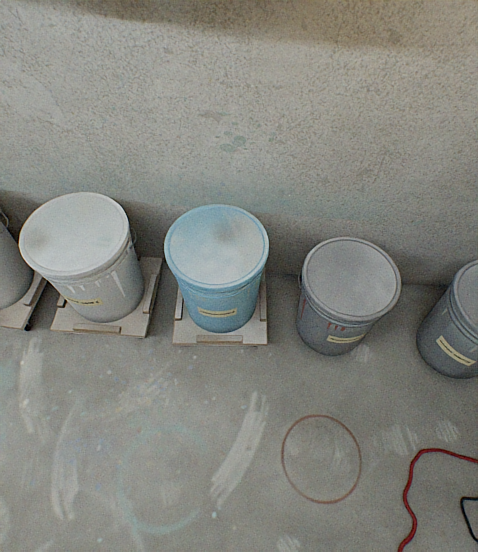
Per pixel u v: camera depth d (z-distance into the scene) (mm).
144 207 1401
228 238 1180
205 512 1227
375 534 1208
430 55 877
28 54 968
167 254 1143
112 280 1227
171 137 1129
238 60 922
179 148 1160
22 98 1070
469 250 1438
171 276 1667
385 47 869
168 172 1246
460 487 1279
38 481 1268
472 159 1099
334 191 1248
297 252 1546
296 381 1442
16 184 1363
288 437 1343
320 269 1262
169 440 1332
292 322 1565
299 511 1233
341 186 1227
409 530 1217
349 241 1322
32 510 1231
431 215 1301
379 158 1123
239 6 828
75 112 1089
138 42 911
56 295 1611
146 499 1243
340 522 1220
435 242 1417
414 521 1220
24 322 1426
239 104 1019
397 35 848
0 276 1336
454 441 1347
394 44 863
